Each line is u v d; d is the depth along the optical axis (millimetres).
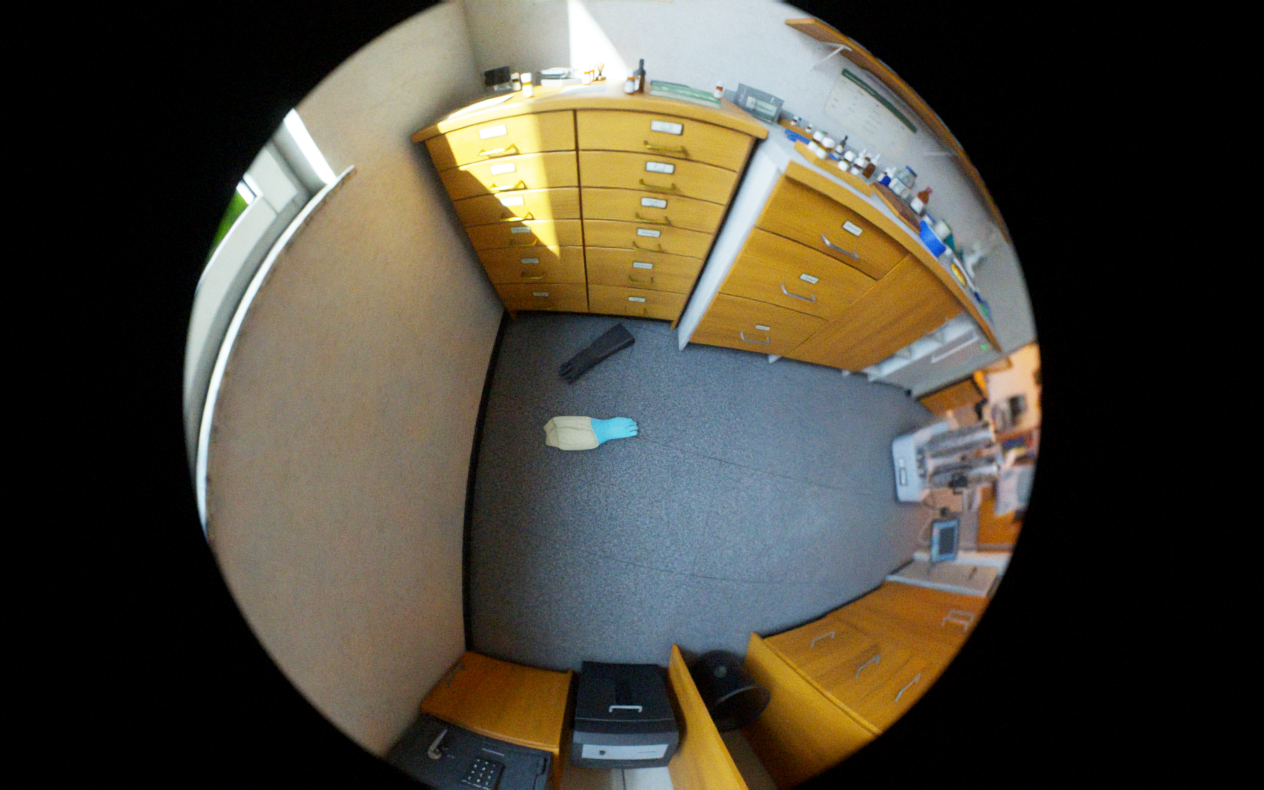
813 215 373
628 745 298
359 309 351
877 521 883
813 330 787
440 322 660
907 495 824
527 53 300
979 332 359
